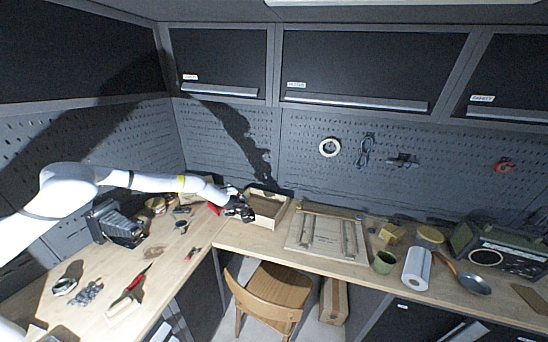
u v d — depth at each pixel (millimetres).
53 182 414
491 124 713
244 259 1931
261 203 1272
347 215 1237
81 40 605
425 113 749
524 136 859
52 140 729
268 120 1123
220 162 1372
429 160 1010
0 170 625
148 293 743
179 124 1296
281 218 1167
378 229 1137
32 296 711
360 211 1283
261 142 1208
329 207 1303
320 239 1019
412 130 959
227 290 1648
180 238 993
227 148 1296
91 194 467
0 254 424
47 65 546
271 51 773
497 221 1083
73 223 848
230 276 943
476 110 688
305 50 744
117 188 1004
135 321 660
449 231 1157
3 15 461
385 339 1060
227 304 1549
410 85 716
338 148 1057
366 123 1069
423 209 1160
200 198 1253
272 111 1090
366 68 724
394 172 1090
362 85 754
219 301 1293
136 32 756
